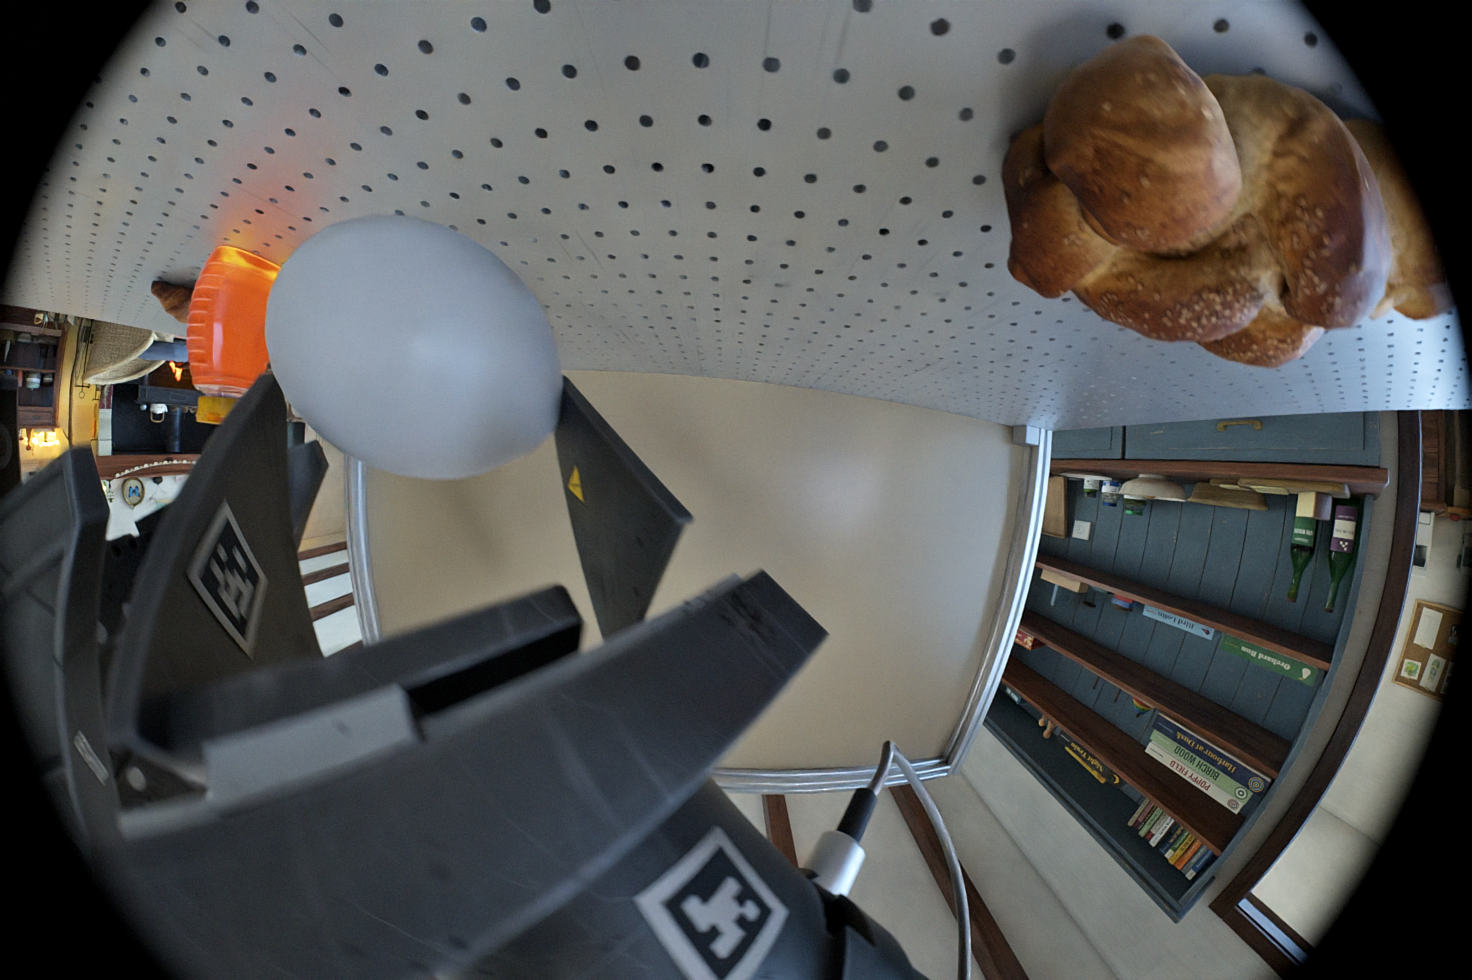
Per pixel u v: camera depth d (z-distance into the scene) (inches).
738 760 22.13
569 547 20.87
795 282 8.24
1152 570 25.49
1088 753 22.95
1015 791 36.40
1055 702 32.83
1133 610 27.20
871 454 20.41
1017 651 47.28
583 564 3.66
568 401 3.33
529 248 6.82
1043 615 43.43
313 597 71.88
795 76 2.61
